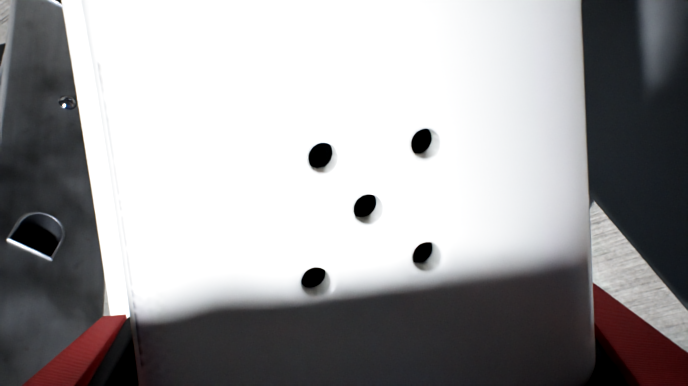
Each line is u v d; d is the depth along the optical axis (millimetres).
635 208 274
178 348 81
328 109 80
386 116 81
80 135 821
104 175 135
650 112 249
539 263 86
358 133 81
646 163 261
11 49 841
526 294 86
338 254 82
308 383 84
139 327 81
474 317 86
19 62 836
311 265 82
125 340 107
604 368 91
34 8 876
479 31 81
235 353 82
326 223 82
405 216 83
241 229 80
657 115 249
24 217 756
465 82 81
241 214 80
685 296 296
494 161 83
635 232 282
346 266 83
